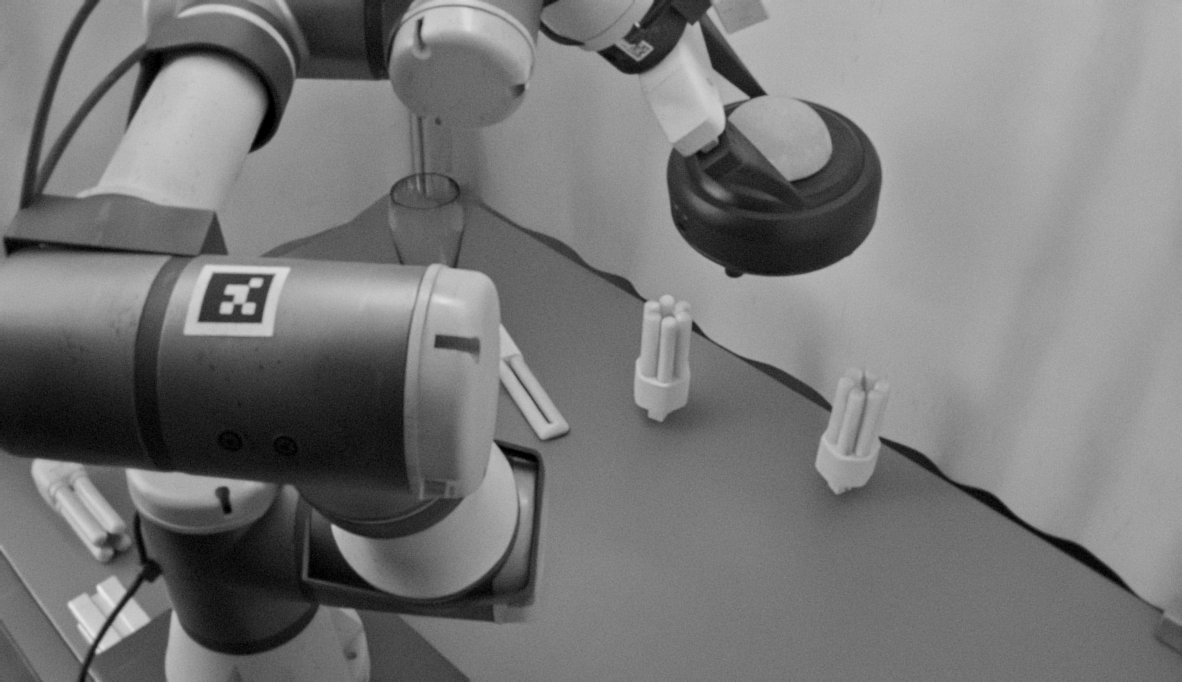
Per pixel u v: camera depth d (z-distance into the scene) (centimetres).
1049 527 86.4
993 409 85.6
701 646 78.4
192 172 41.6
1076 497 83.6
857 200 68.6
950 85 75.5
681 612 80.8
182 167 41.3
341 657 66.2
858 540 86.3
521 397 96.4
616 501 89.1
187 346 33.9
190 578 57.5
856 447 85.9
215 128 43.4
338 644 66.1
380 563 51.6
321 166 113.0
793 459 93.1
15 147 87.7
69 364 34.0
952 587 82.7
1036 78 71.3
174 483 54.8
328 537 55.8
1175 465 75.6
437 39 46.5
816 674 76.6
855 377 84.3
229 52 45.0
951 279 83.6
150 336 34.1
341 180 115.6
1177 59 63.2
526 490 56.7
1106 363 76.2
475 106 49.7
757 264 70.1
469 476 35.2
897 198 83.2
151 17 48.9
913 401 91.7
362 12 48.3
